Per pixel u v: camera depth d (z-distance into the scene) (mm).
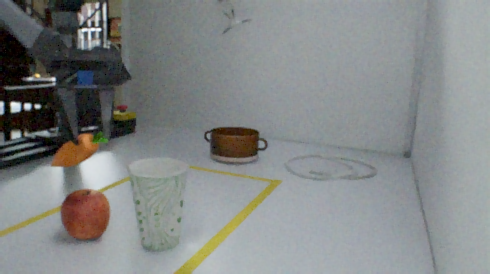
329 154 965
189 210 597
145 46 1291
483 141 305
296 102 1123
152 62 1292
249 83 1169
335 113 1084
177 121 1299
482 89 325
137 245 474
